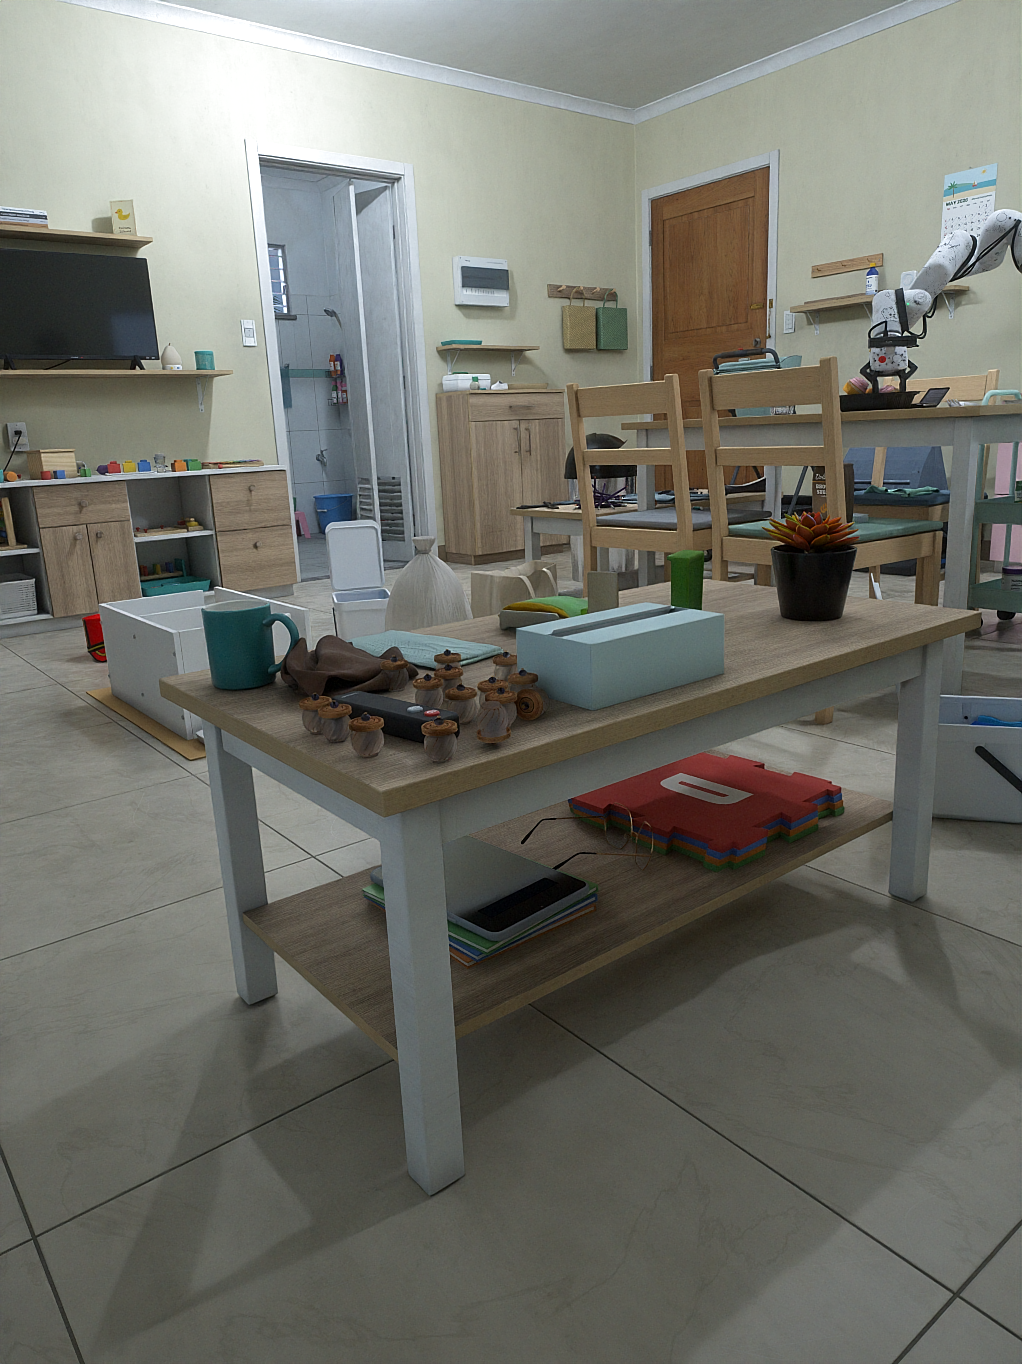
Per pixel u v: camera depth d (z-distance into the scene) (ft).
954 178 14.907
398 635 4.424
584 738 3.037
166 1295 2.809
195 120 14.390
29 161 13.157
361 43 15.437
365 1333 2.661
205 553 14.724
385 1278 2.832
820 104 16.405
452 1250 2.918
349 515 24.783
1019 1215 2.949
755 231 17.870
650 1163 3.225
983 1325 2.601
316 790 3.272
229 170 14.814
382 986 3.506
